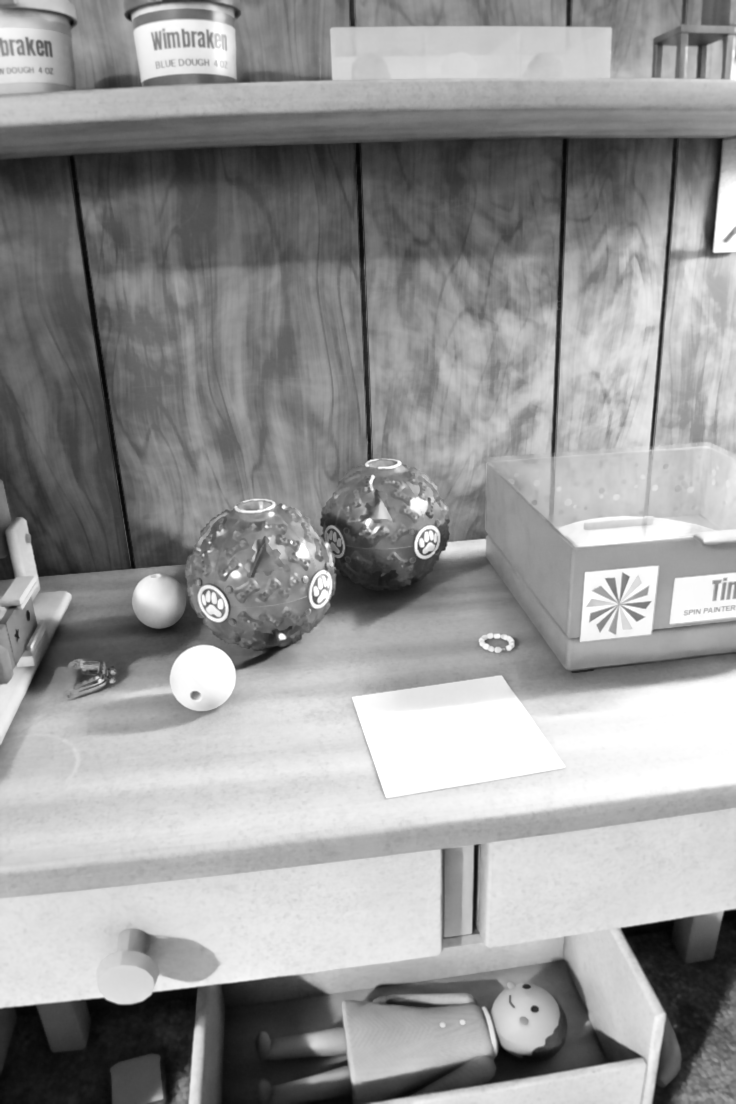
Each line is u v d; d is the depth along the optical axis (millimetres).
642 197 658
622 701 487
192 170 608
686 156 650
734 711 471
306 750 454
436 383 695
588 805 405
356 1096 703
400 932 439
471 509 743
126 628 606
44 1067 843
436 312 673
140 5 465
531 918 448
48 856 381
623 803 407
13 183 595
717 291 696
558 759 435
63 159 593
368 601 634
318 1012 830
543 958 875
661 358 713
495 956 864
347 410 694
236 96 445
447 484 731
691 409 735
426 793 415
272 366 672
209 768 442
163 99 440
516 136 605
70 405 662
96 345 649
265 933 427
